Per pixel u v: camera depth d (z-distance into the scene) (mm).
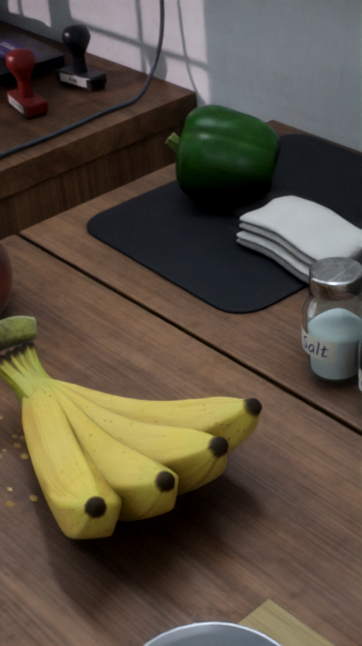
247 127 840
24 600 552
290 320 736
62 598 552
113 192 909
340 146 947
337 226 771
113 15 1125
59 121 1036
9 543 586
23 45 1168
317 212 789
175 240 832
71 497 534
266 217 792
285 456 625
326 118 954
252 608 537
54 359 721
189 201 881
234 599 542
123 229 852
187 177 845
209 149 833
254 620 528
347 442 631
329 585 545
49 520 598
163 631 529
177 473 556
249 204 869
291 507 592
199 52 1046
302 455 625
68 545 581
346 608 532
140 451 576
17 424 668
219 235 833
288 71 966
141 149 1058
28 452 646
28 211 999
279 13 945
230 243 822
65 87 1104
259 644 476
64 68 1108
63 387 624
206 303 761
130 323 748
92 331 744
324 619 528
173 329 738
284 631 521
